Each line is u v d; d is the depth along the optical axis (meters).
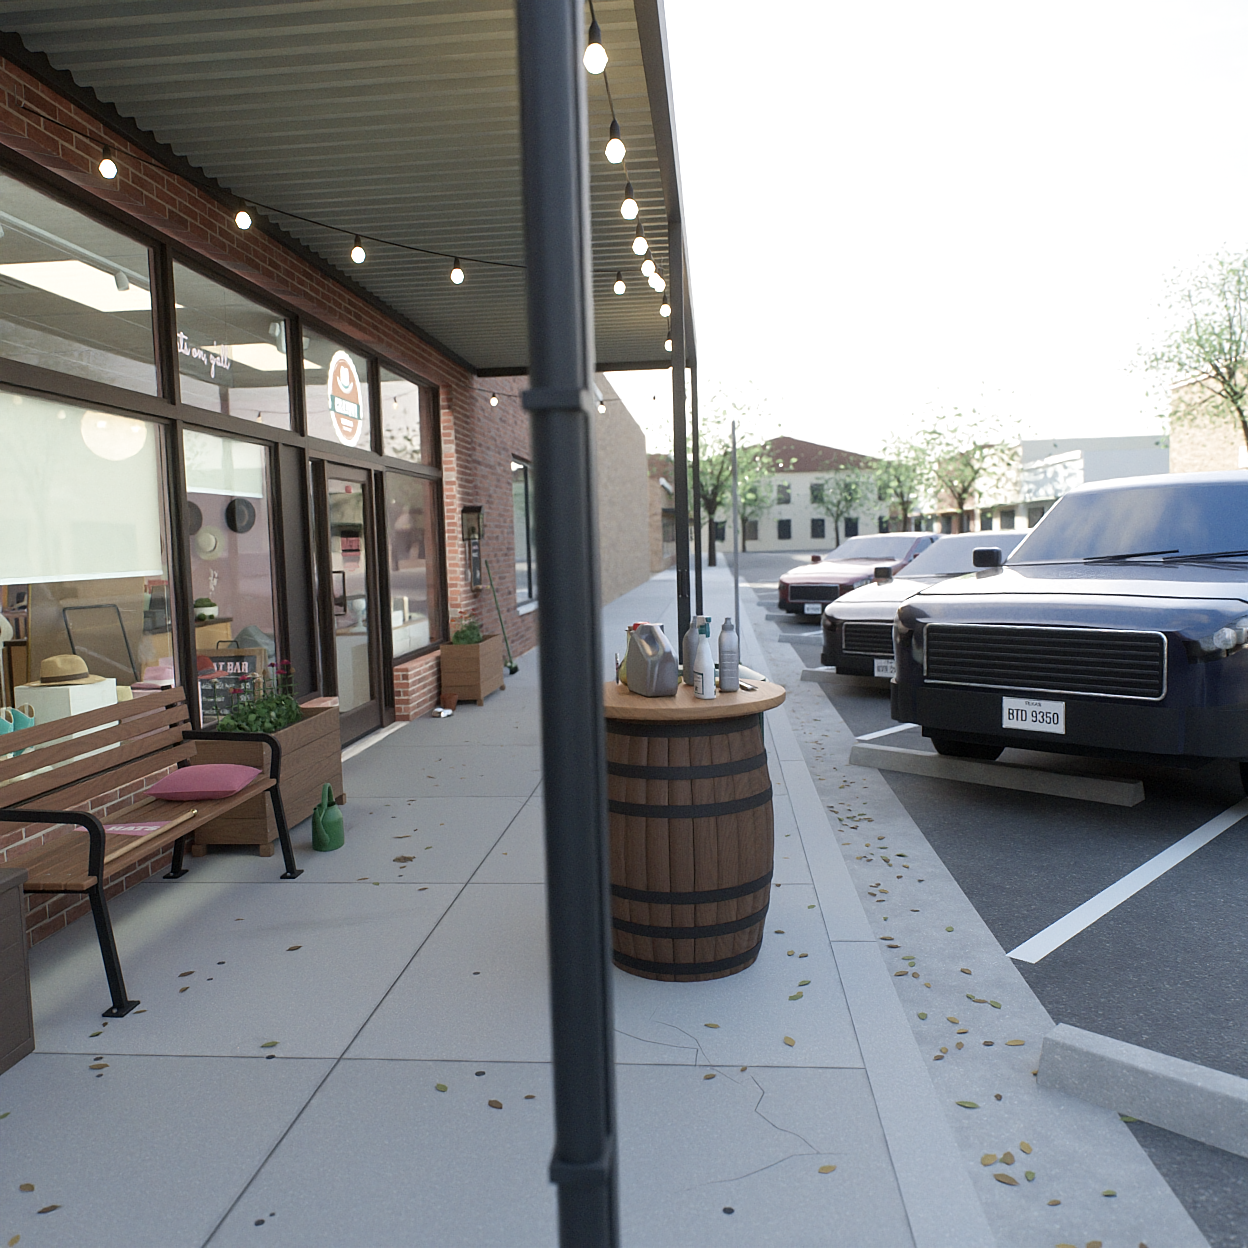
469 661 9.386
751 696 3.410
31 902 3.872
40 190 4.302
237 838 4.950
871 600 9.509
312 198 5.635
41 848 3.599
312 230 6.250
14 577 4.186
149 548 5.184
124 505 4.968
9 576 4.157
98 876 3.270
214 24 3.781
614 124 3.124
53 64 4.013
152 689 5.668
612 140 3.128
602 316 8.833
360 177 5.320
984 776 5.966
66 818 3.264
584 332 1.350
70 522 4.552
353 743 7.737
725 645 3.497
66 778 3.798
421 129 4.792
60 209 4.876
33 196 4.691
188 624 5.328
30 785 3.604
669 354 10.633
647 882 3.343
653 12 3.555
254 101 4.406
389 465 8.655
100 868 3.273
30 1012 3.045
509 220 6.143
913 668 5.556
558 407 1.284
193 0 3.625
